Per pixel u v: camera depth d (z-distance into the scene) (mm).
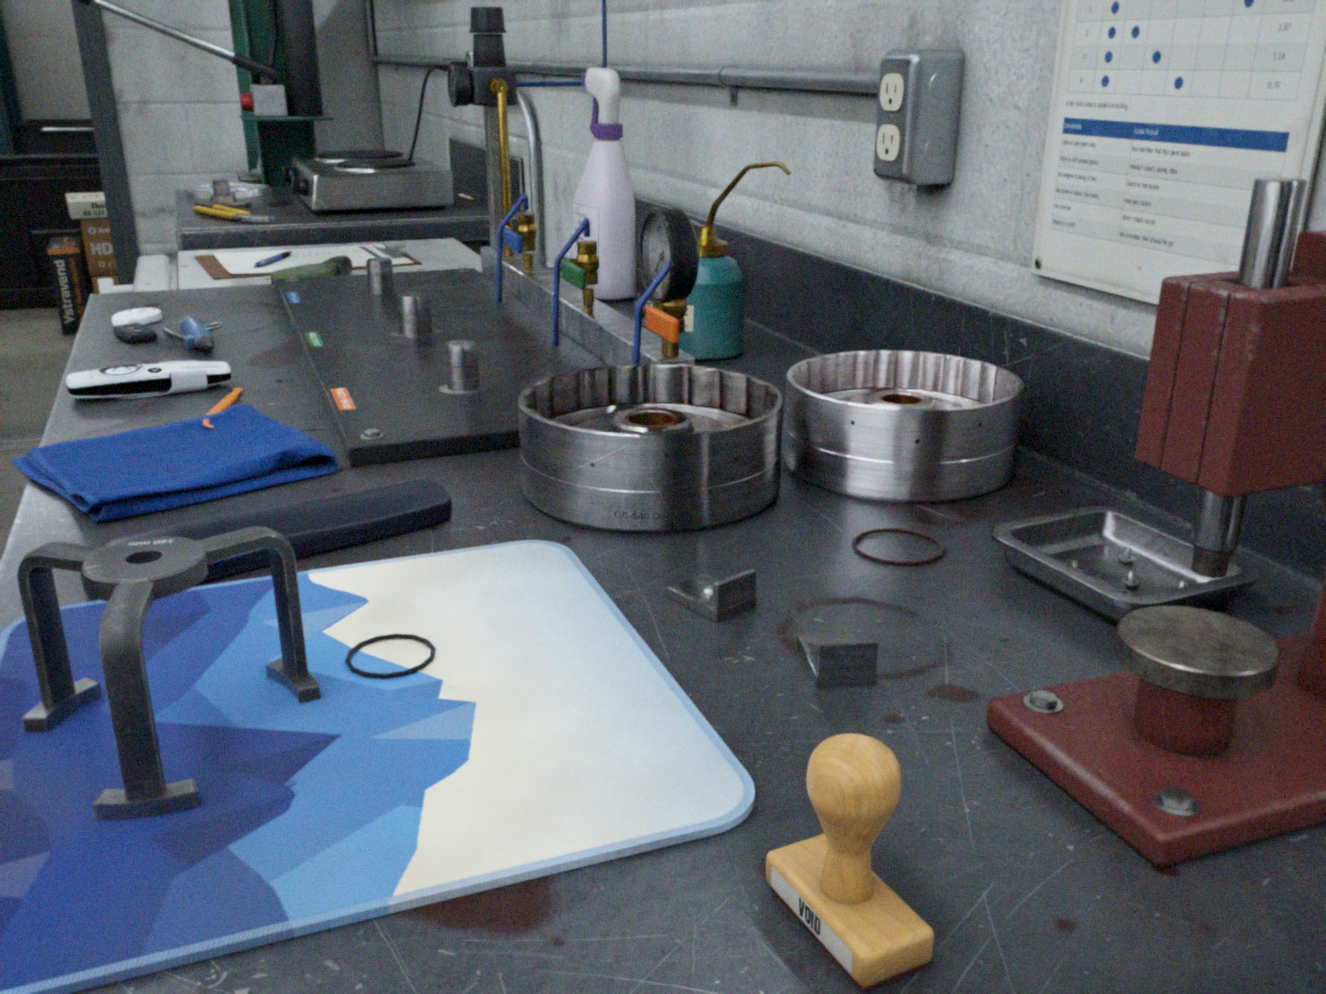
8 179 5519
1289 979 401
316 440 898
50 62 7575
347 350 1168
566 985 397
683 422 820
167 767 509
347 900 430
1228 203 719
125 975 399
